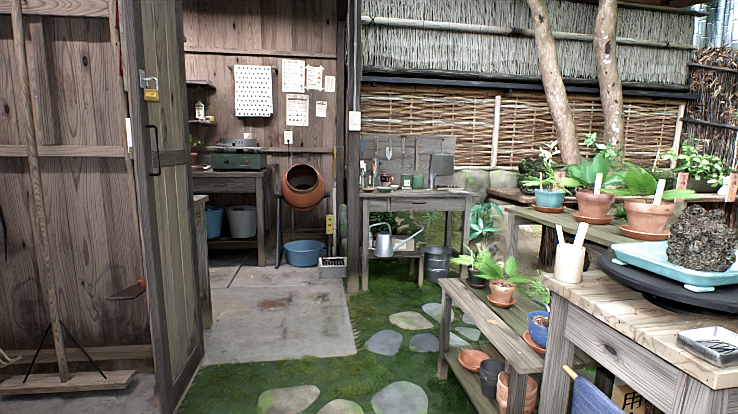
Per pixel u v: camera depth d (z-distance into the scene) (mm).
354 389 1508
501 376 1172
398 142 2812
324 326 2043
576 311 759
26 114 1230
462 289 1445
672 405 535
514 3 3864
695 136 4304
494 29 3792
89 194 1424
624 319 607
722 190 2990
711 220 622
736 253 685
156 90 1124
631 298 695
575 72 4085
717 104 4156
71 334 1387
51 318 1355
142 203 1157
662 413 1069
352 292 2515
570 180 1384
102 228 1453
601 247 1358
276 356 1739
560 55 4005
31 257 1431
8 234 1403
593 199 1192
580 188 2948
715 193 3083
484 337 1944
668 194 986
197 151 3351
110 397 1422
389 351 1797
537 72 4018
